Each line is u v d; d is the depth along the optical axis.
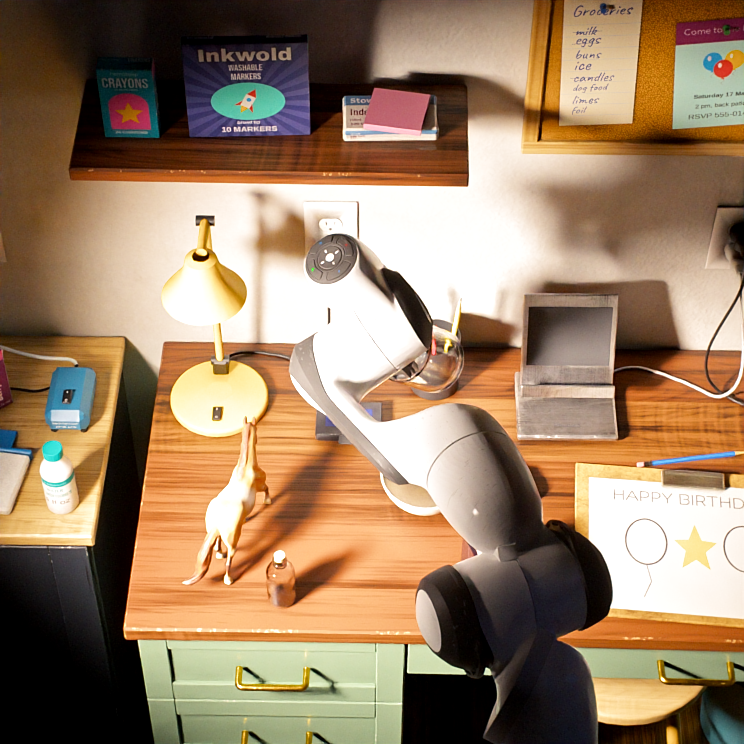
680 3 2.298
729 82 2.389
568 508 2.577
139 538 2.540
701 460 2.639
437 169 2.295
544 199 2.568
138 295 2.733
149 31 2.362
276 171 2.292
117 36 2.370
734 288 2.696
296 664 2.531
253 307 2.747
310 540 2.537
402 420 1.995
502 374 2.755
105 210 2.603
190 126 2.322
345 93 2.399
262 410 2.686
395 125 2.306
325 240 2.123
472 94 2.428
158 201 2.587
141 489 3.091
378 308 2.098
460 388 2.735
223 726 2.659
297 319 2.765
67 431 2.662
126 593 2.938
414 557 2.517
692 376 2.753
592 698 1.873
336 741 2.684
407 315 2.097
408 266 2.674
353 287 2.097
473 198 2.570
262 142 2.330
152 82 2.267
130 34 2.367
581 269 2.672
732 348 2.794
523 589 1.873
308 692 2.574
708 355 2.680
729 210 2.571
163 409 2.705
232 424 2.662
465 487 1.887
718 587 2.477
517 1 2.314
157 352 2.828
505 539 1.880
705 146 2.465
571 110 2.428
